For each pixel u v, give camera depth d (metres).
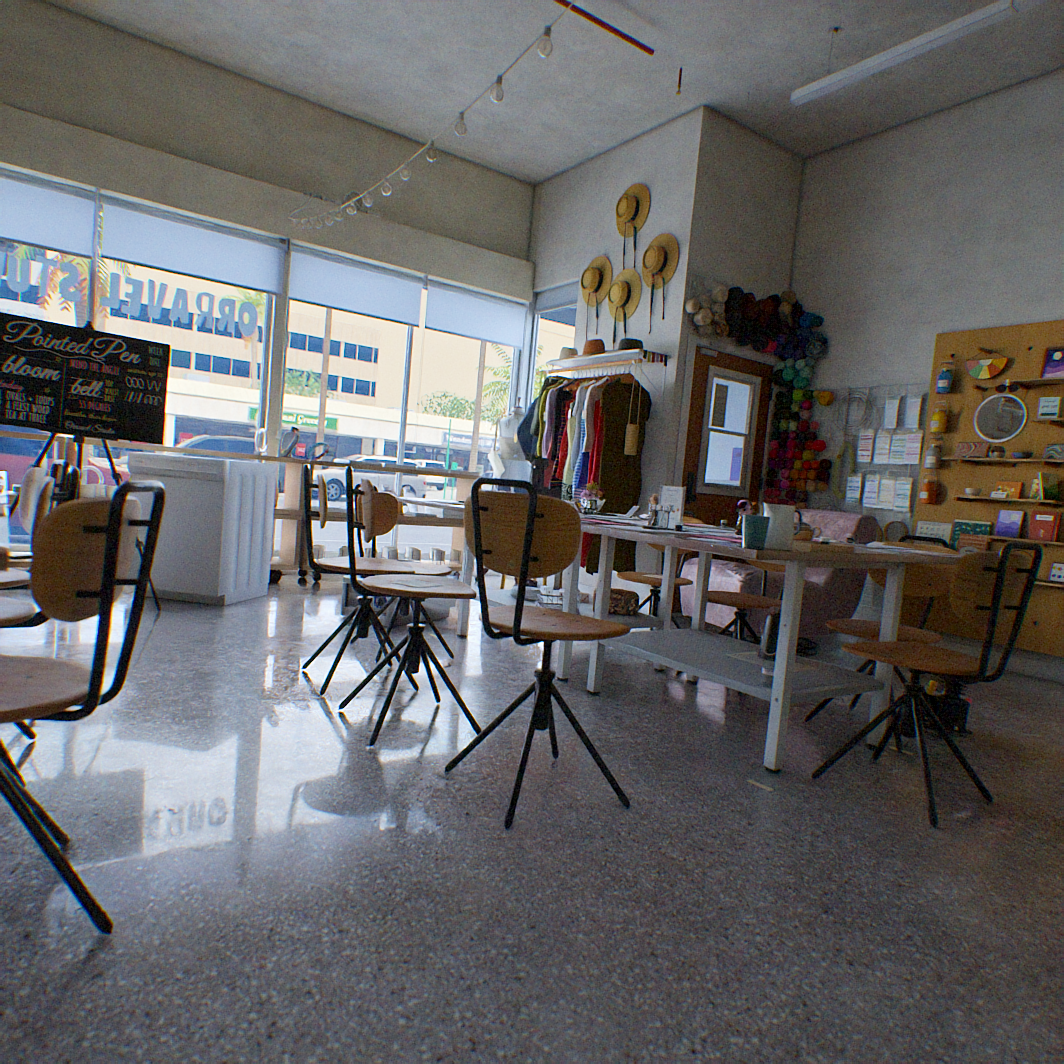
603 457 5.413
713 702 3.333
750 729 2.980
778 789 2.372
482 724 2.746
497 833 1.903
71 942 1.340
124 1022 1.164
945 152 5.132
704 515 5.845
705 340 5.617
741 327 5.707
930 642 2.898
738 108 5.370
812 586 4.605
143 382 4.160
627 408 5.494
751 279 5.849
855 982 1.428
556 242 6.756
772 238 5.936
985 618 2.227
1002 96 4.846
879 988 1.416
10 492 4.718
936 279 5.153
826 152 5.885
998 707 3.715
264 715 2.632
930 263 5.191
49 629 3.570
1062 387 4.469
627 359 5.722
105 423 4.046
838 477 5.692
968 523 4.863
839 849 1.987
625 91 5.278
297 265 5.844
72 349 3.991
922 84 4.871
